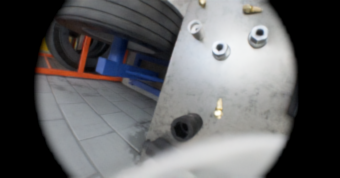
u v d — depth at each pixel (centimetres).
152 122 39.9
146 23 52.3
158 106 38.9
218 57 28.3
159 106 38.6
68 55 122.8
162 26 58.2
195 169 7.5
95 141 51.0
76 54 131.3
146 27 52.9
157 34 57.7
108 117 75.7
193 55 33.2
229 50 27.5
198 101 31.8
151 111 110.7
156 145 32.2
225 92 28.3
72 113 64.7
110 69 88.9
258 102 24.4
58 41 109.1
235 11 27.5
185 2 135.1
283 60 21.8
